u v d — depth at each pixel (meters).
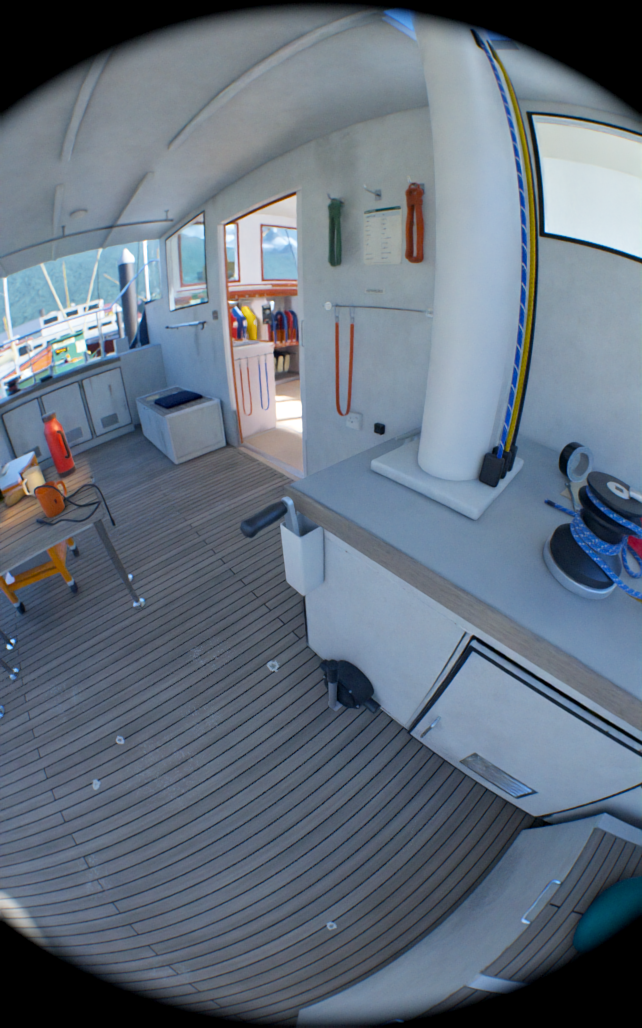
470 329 0.516
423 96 0.391
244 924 0.366
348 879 0.535
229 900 0.443
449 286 0.491
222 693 1.110
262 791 0.803
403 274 1.088
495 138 0.235
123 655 1.201
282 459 2.668
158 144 0.653
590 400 0.796
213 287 2.091
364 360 1.469
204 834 0.645
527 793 0.534
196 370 2.890
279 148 0.950
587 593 0.444
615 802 0.312
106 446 3.146
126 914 0.280
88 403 2.866
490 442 0.686
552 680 0.425
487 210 0.355
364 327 1.372
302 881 0.531
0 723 0.747
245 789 0.805
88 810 0.603
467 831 0.626
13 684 0.936
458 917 0.322
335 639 0.991
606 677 0.321
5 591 1.172
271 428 3.247
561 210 0.954
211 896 0.445
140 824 0.623
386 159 0.770
